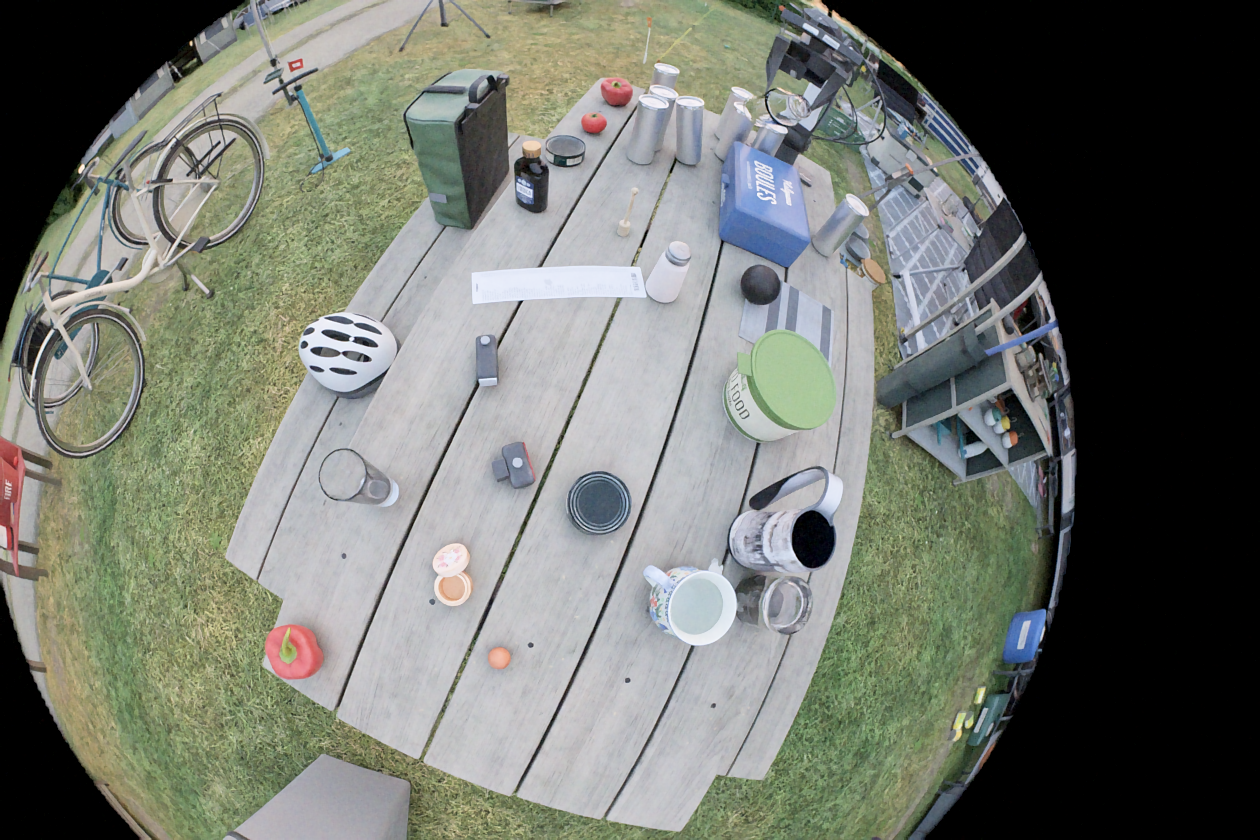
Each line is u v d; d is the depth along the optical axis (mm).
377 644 502
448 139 693
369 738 1108
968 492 1289
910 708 1074
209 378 1384
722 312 615
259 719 1091
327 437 874
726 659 499
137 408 1361
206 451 1317
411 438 565
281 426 880
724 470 557
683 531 538
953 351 898
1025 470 1319
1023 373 635
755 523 472
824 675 1143
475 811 1053
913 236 1668
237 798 973
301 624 505
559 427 569
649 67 1947
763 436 533
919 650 1131
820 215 690
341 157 1653
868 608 1195
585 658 504
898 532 1258
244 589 1207
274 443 871
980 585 1177
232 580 1210
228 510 1265
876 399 1383
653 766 464
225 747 1055
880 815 922
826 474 384
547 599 519
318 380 848
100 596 1144
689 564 528
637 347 597
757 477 555
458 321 605
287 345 1405
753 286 568
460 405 575
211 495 1279
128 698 1049
